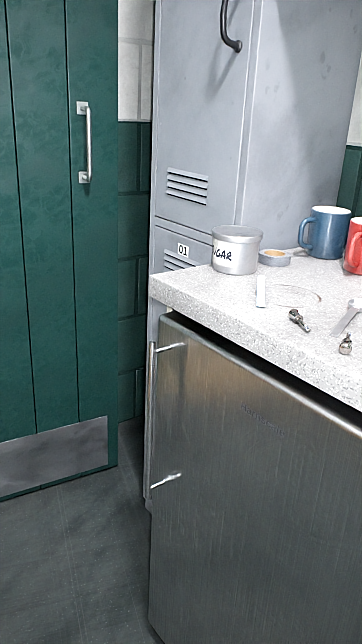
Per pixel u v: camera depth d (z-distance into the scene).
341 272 0.991
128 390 2.023
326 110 1.060
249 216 1.029
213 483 0.894
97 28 1.252
